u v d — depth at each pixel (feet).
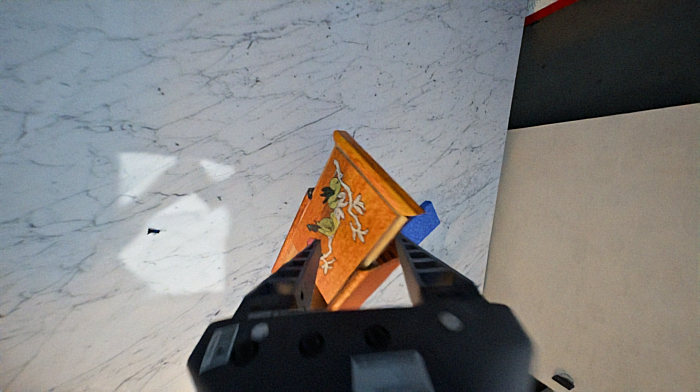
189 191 1.406
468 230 2.574
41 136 1.127
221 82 1.416
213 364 0.242
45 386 1.232
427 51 2.061
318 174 1.748
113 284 1.302
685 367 1.719
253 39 1.465
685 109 1.764
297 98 1.620
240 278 1.588
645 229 1.900
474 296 0.329
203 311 1.512
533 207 2.584
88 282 1.257
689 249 1.722
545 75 3.466
